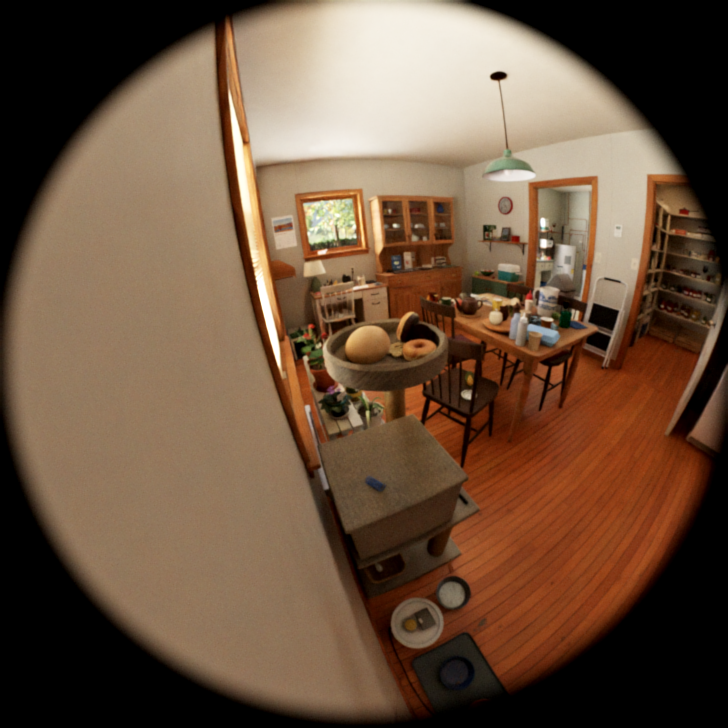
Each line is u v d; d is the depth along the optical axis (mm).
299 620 126
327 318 3029
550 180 2128
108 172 53
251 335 375
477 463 1449
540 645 486
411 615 681
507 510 1109
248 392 259
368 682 188
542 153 2060
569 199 4140
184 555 61
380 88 1218
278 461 308
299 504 346
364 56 864
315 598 193
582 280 4568
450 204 3222
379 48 799
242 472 159
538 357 1141
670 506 723
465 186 3474
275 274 2539
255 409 270
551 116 1318
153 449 69
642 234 1422
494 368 2454
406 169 3087
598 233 1863
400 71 1020
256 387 314
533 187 2393
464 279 4214
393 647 615
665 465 954
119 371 61
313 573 238
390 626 702
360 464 671
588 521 893
